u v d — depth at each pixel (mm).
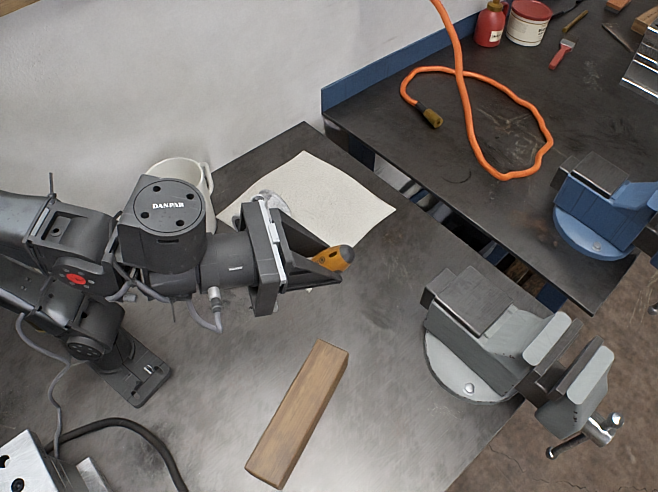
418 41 1083
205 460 590
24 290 502
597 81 1105
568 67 1138
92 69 608
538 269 766
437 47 1155
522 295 737
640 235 729
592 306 723
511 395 625
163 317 715
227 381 655
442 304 606
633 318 1643
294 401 587
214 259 421
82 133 659
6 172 610
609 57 1179
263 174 898
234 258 430
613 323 1632
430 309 635
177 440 605
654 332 1606
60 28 542
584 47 1205
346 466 587
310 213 838
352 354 680
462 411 628
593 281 751
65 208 400
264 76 837
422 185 885
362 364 670
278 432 564
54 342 688
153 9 612
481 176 895
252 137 920
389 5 938
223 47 735
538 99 1050
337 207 846
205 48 713
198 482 574
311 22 827
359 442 605
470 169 907
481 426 615
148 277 404
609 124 1001
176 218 353
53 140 633
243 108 853
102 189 748
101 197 757
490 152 937
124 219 341
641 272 1765
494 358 573
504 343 568
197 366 668
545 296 841
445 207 1594
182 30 665
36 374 656
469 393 625
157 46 654
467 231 1670
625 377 1507
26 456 431
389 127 981
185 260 379
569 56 1172
